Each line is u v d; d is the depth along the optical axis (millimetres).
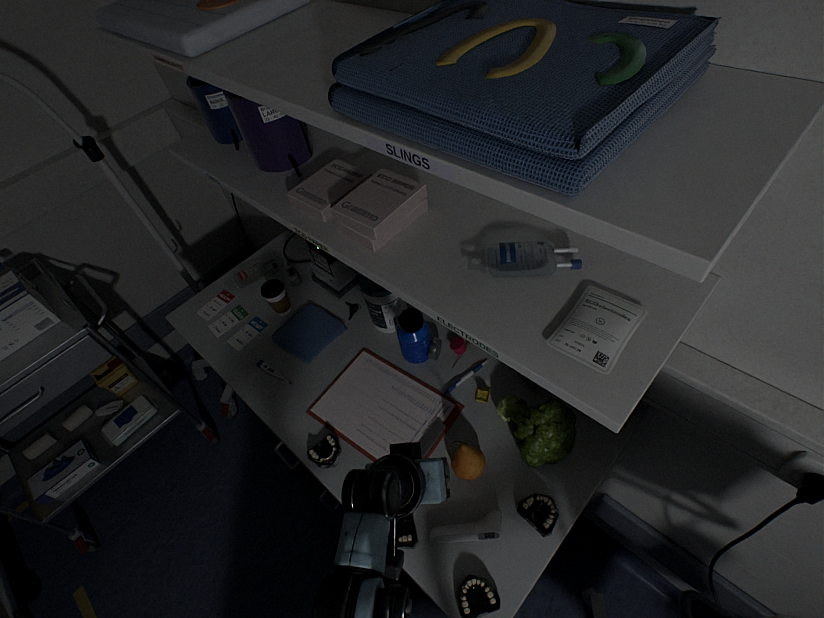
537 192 388
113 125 1649
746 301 637
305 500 1850
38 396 1369
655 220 347
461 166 428
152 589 1717
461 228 777
